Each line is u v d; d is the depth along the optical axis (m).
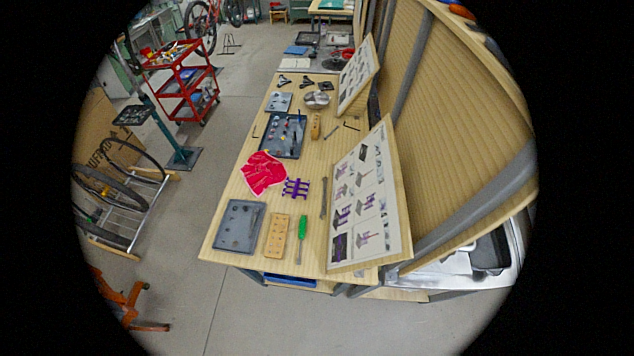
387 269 0.625
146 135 2.415
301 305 1.346
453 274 0.591
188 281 1.439
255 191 0.800
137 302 1.330
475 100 0.318
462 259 0.563
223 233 0.724
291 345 1.206
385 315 1.287
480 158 0.302
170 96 2.047
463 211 0.302
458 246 0.340
